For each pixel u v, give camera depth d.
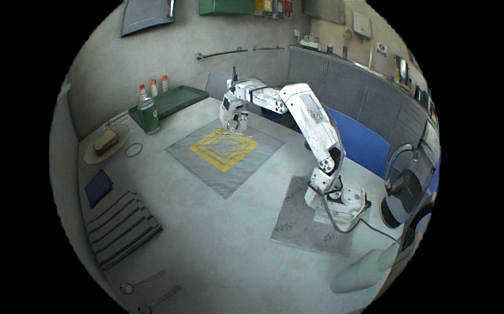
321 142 0.228
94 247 0.184
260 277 0.229
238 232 0.298
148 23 0.493
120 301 0.108
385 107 1.207
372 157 0.473
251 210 0.335
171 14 0.513
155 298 0.169
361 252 0.235
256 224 0.311
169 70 0.840
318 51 1.464
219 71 1.132
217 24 0.876
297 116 0.243
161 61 0.766
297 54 1.628
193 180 0.391
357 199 0.252
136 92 0.745
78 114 0.474
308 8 1.306
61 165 0.218
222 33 0.953
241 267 0.244
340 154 0.235
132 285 0.166
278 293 0.202
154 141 0.506
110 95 0.617
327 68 1.489
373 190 0.355
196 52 0.906
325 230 0.280
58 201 0.121
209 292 0.203
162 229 0.285
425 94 0.733
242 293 0.205
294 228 0.290
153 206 0.329
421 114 0.808
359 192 0.255
